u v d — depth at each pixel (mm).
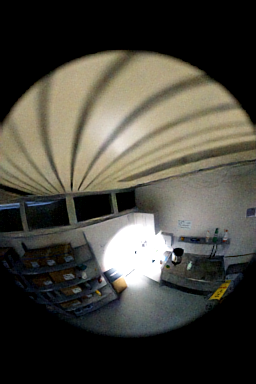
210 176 784
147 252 1565
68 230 911
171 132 174
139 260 1464
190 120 106
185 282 517
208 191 839
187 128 140
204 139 164
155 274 1090
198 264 730
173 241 1346
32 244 424
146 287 980
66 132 118
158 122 140
